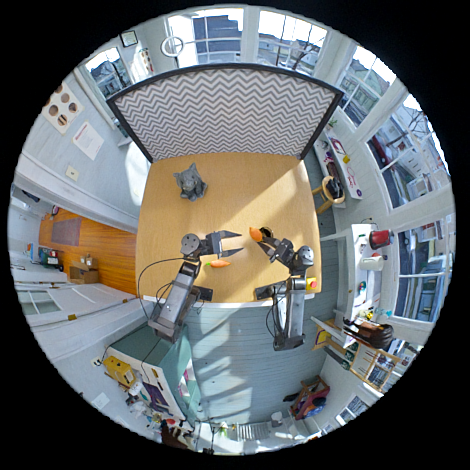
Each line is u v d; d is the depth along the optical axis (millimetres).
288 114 547
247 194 840
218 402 983
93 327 455
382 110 355
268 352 1249
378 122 504
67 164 342
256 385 1100
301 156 869
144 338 796
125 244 1513
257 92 434
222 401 994
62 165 303
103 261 1454
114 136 720
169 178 866
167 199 834
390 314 448
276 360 1212
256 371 1175
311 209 825
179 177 646
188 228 796
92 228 1554
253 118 607
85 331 363
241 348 1270
